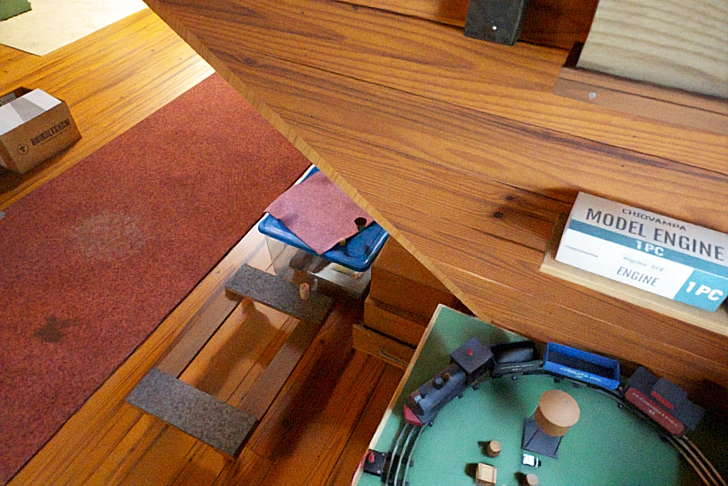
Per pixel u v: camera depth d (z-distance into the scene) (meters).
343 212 2.168
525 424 1.075
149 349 2.036
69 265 2.328
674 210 0.867
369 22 0.896
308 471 1.718
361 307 2.202
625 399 1.119
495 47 0.825
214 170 2.838
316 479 1.701
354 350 2.050
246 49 1.065
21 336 2.061
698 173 0.810
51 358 1.994
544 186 0.949
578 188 0.921
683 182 0.830
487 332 1.239
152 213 2.582
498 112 0.895
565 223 0.946
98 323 2.111
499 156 0.951
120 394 1.900
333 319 2.154
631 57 0.647
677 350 1.061
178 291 2.235
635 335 1.085
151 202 2.640
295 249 2.435
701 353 1.037
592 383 1.107
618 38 0.639
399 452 1.031
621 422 1.087
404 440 1.048
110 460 1.733
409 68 0.918
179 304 2.194
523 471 1.011
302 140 1.164
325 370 1.984
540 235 1.027
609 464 1.025
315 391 1.922
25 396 1.883
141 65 3.676
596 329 1.124
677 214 0.869
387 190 1.138
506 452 1.036
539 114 0.864
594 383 1.104
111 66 3.653
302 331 1.990
